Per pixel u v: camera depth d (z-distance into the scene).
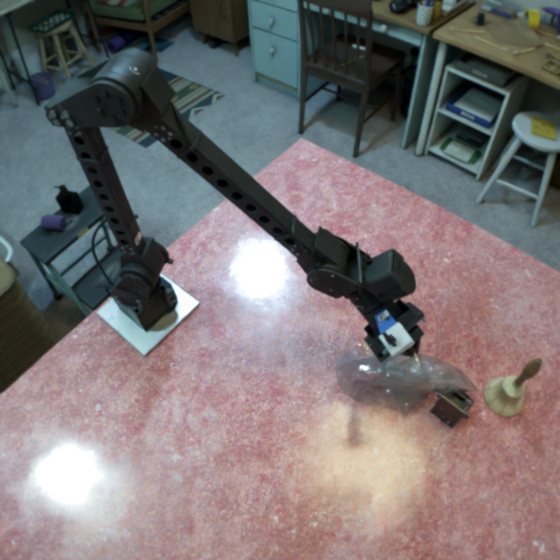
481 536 0.699
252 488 0.767
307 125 2.706
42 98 3.020
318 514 0.738
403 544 0.701
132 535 0.722
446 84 2.167
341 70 2.243
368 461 0.787
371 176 1.210
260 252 1.070
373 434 0.815
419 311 0.754
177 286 1.011
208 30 3.173
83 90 0.493
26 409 0.857
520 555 0.674
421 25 1.957
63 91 0.549
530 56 1.809
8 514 0.737
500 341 0.913
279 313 0.973
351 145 2.585
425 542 0.701
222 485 0.771
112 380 0.892
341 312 0.969
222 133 2.687
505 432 0.802
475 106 2.266
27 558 0.693
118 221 0.765
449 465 0.774
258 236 1.098
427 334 0.931
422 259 1.044
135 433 0.829
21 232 2.285
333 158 1.256
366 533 0.715
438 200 2.314
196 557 0.701
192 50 3.330
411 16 2.023
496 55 1.803
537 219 2.162
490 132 2.144
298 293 1.000
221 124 2.741
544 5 1.978
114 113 0.513
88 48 3.473
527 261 1.032
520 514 0.714
